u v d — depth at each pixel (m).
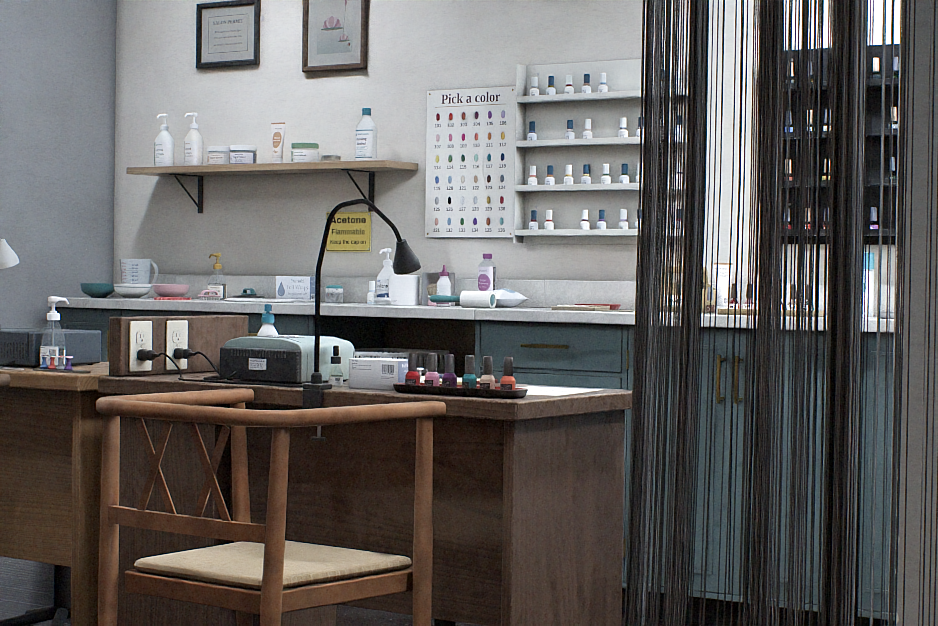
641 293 0.925
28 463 4.448
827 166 0.865
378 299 6.096
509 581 3.614
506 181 6.150
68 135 6.970
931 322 1.903
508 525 3.615
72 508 4.291
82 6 7.014
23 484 4.458
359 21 6.491
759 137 0.886
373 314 5.930
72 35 6.975
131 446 4.183
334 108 6.565
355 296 6.482
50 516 4.407
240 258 6.817
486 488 3.706
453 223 6.271
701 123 0.898
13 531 4.479
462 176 6.245
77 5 6.992
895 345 0.849
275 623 3.283
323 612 4.372
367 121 6.337
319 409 3.334
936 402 1.901
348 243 6.529
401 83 6.399
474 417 3.623
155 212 7.055
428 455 3.567
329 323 6.167
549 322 6.043
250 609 3.345
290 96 6.678
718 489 5.270
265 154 6.746
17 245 6.774
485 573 3.708
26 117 6.796
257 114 6.766
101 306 6.613
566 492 3.774
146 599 4.161
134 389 4.136
